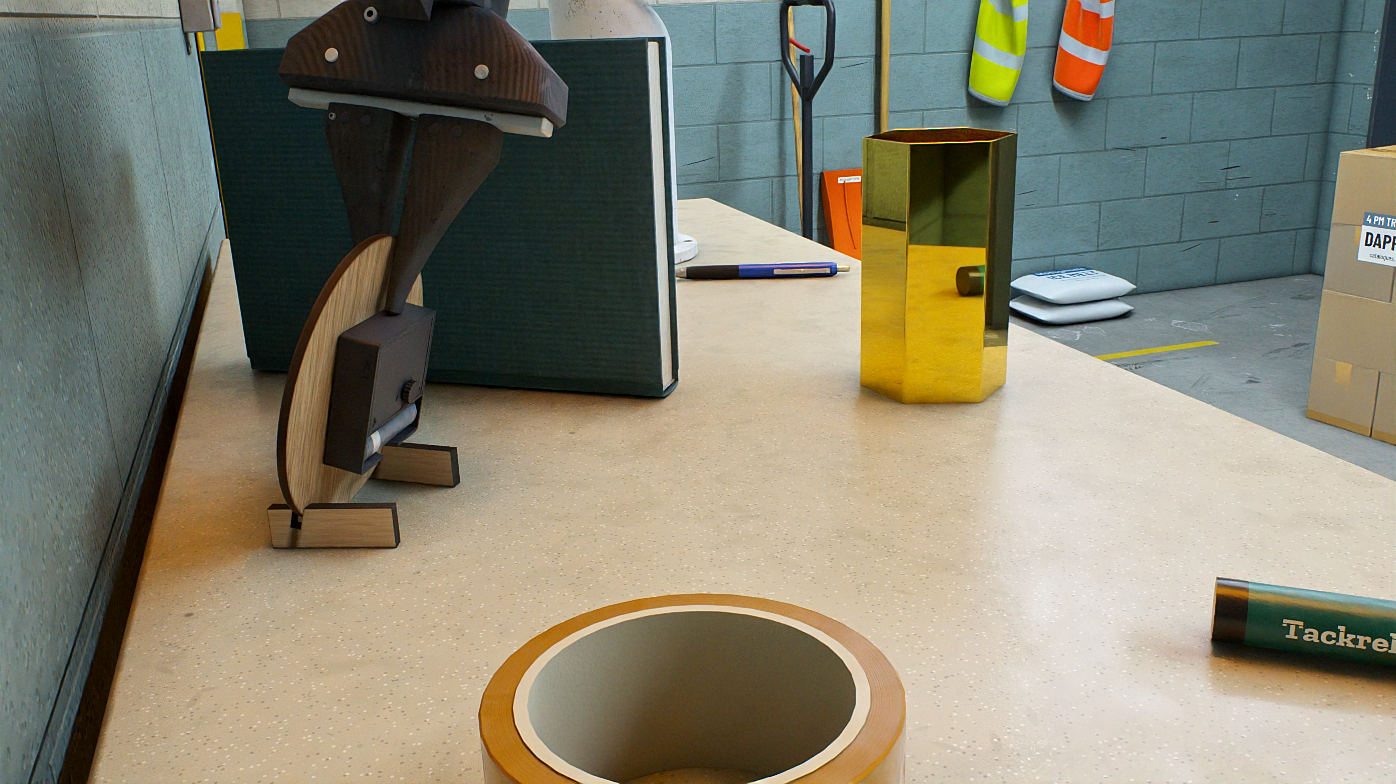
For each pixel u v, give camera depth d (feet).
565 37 3.043
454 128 1.560
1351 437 10.914
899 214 1.954
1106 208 15.728
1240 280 16.758
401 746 1.134
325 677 1.257
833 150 14.292
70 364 1.490
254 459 1.889
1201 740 1.099
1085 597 1.365
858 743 0.846
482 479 1.774
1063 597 1.367
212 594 1.448
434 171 1.568
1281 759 1.068
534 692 0.939
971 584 1.405
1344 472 1.686
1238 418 1.911
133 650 1.325
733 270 2.988
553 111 1.554
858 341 2.417
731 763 1.080
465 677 1.247
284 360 2.326
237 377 2.327
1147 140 15.629
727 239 3.511
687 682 1.058
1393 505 1.574
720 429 1.946
